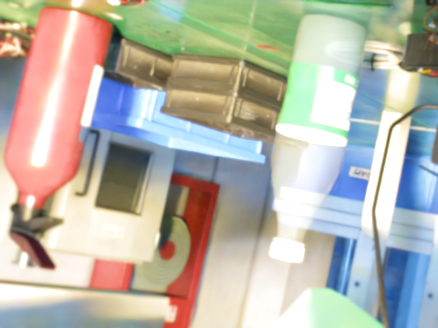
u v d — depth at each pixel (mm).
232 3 1157
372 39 1194
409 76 1396
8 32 1651
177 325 5269
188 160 5556
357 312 59
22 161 1381
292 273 6019
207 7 1210
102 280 4963
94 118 1848
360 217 2495
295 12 1134
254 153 2072
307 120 1079
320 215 2554
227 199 5874
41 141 1383
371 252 1755
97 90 1446
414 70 1116
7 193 3852
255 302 6055
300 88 1092
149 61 1617
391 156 1779
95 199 4125
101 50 1438
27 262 4407
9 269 4591
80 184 4052
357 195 2535
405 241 2413
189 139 1899
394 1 982
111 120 1823
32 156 1380
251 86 1557
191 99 1571
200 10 1238
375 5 1002
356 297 1750
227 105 1529
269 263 6068
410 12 1014
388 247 7816
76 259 4928
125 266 4907
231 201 5907
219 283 5881
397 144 1786
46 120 1388
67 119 1399
